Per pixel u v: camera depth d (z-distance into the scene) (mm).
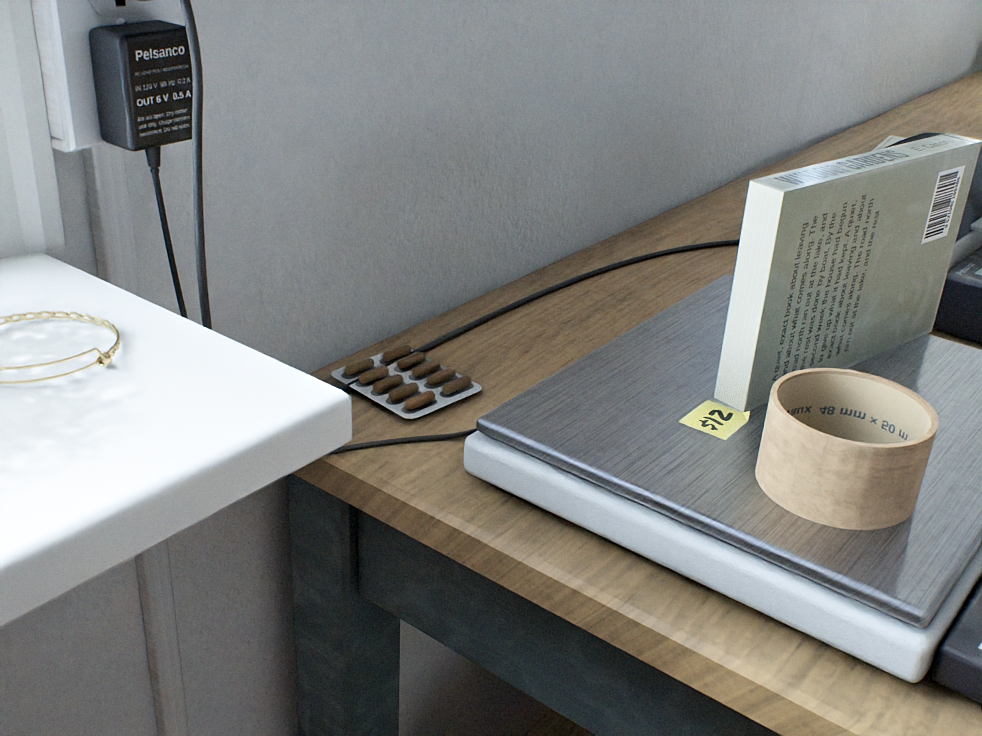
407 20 734
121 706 730
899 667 488
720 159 1198
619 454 584
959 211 707
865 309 677
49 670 669
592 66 933
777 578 516
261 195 681
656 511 559
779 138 1311
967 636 489
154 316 490
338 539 728
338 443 438
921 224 681
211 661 789
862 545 521
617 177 1029
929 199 674
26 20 504
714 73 1119
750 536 523
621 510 562
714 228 1061
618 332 833
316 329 762
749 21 1144
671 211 1101
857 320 676
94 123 533
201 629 769
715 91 1134
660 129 1066
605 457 581
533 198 927
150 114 522
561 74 899
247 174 666
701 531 545
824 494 527
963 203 706
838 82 1405
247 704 839
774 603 519
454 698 1112
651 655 541
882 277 675
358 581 748
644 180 1074
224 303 685
